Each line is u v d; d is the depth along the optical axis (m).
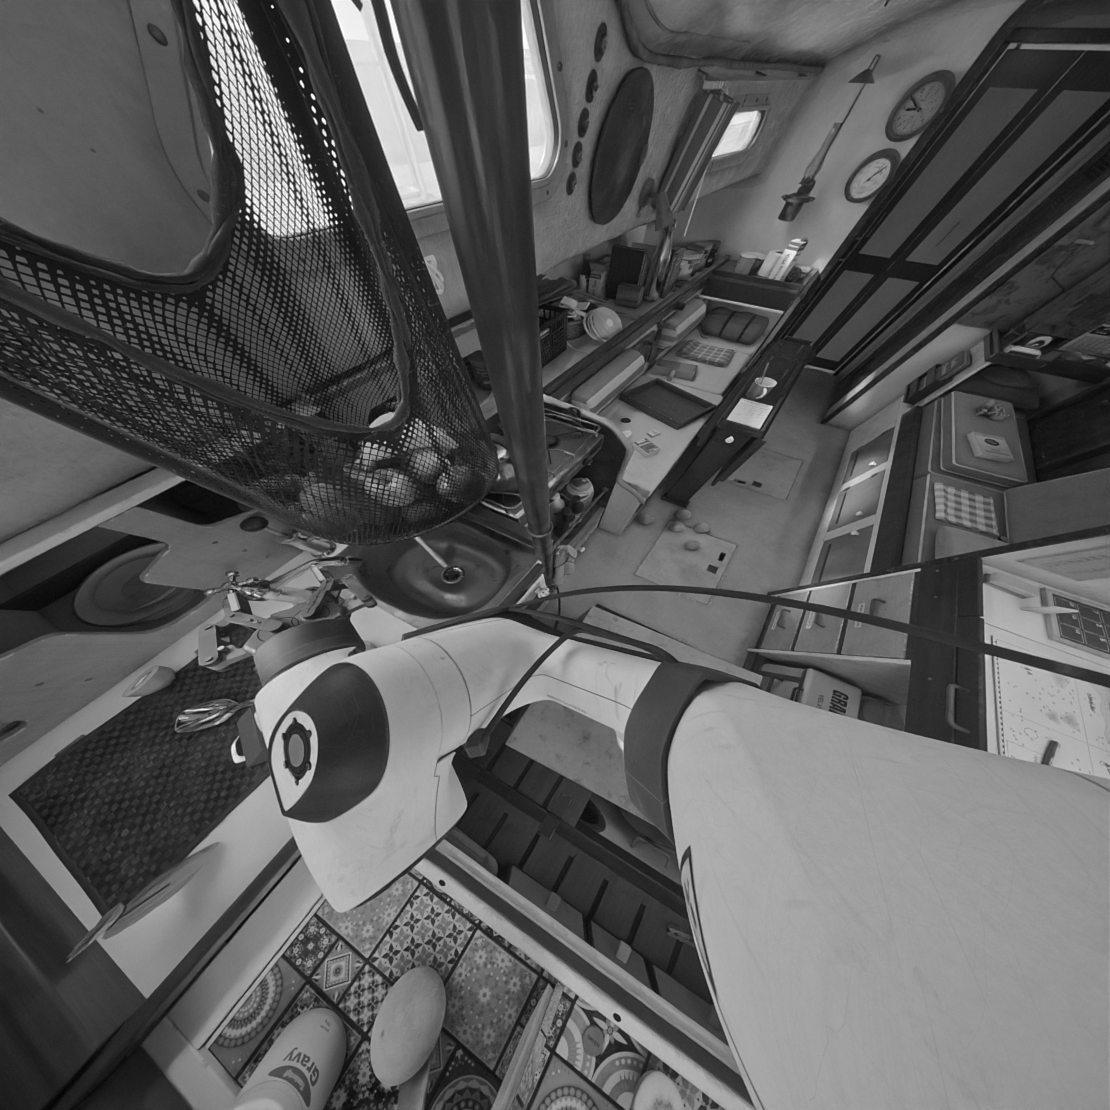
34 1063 0.298
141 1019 0.318
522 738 0.565
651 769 0.116
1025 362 1.318
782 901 0.058
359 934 0.393
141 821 0.421
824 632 1.019
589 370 1.060
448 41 0.080
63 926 0.364
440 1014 0.337
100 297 0.246
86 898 0.384
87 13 0.216
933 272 1.876
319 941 0.389
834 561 1.398
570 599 1.459
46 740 0.470
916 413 1.572
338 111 0.183
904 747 0.079
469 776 0.692
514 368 0.177
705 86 0.723
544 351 1.054
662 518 1.731
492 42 0.081
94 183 0.257
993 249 1.593
